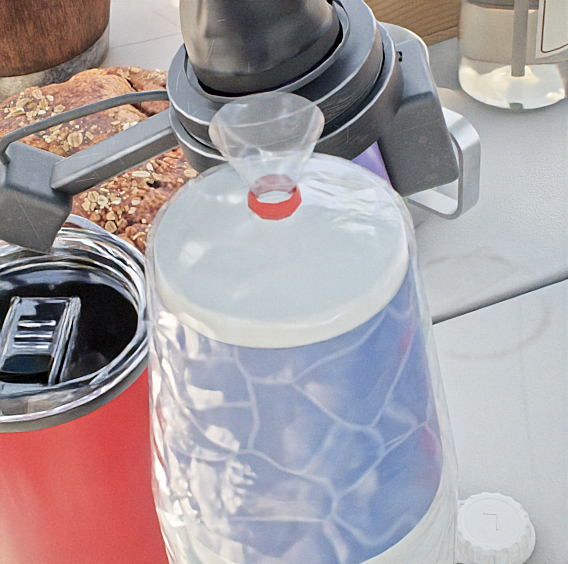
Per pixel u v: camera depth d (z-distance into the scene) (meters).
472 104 0.769
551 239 0.678
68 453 0.412
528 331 0.632
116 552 0.455
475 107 0.767
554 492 0.563
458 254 0.676
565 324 0.634
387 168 0.392
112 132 0.656
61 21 0.770
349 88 0.358
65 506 0.430
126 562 0.462
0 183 0.395
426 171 0.393
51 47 0.780
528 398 0.602
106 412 0.408
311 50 0.356
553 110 0.758
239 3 0.335
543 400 0.600
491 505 0.544
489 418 0.595
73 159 0.404
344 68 0.360
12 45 0.768
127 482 0.435
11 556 0.458
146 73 0.717
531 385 0.607
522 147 0.736
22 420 0.397
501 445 0.583
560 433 0.586
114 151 0.395
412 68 0.385
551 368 0.614
